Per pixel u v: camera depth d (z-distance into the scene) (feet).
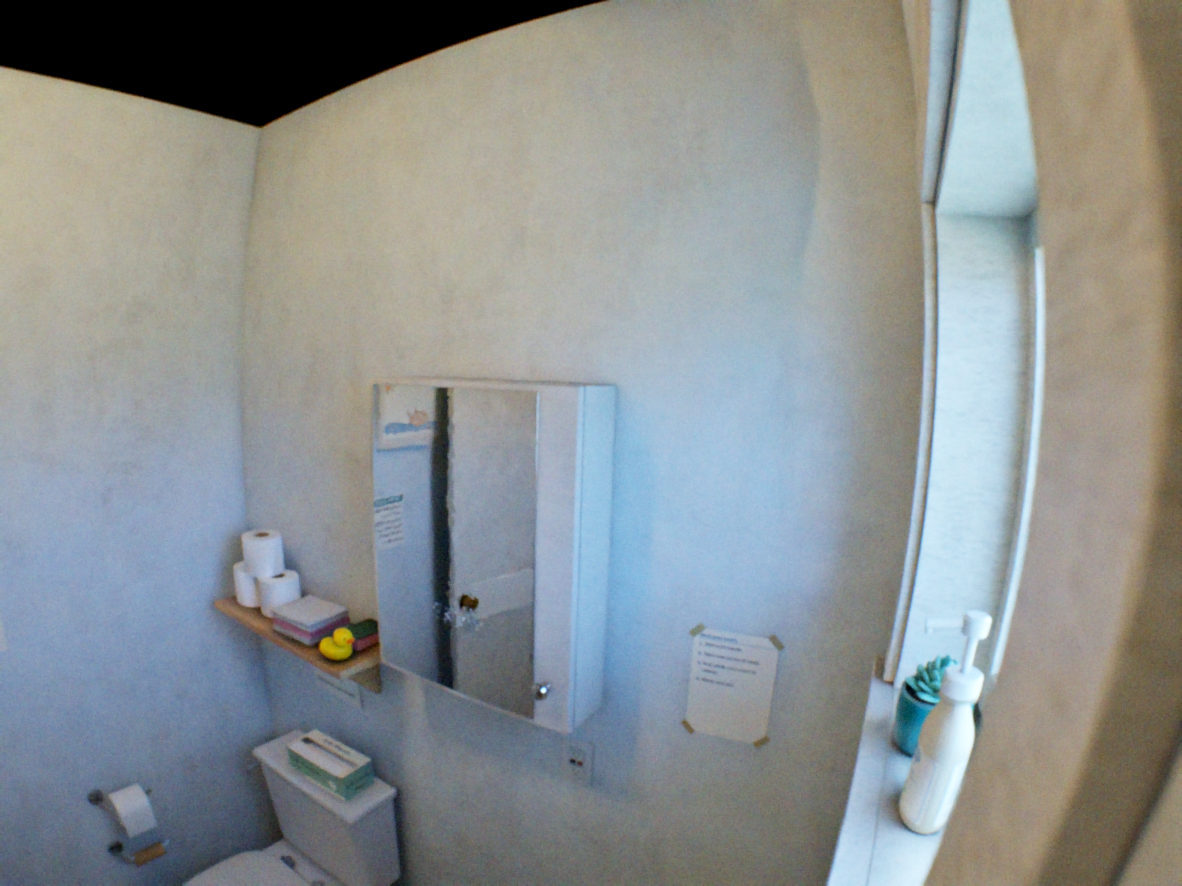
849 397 2.808
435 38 3.745
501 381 3.416
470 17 3.476
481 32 3.692
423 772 4.481
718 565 3.187
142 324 4.366
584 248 3.467
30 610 3.461
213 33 3.223
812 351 2.885
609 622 3.532
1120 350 0.206
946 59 0.973
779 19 2.780
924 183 1.782
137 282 4.273
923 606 2.037
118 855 3.789
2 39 2.482
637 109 3.241
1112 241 0.209
